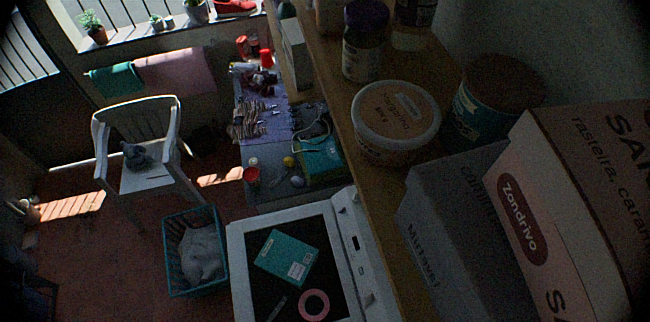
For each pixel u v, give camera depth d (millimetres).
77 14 2933
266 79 1926
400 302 329
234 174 2575
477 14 467
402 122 381
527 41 383
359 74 488
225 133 2824
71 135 2351
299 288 1174
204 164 2633
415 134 370
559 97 354
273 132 1742
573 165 174
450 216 255
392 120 383
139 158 2009
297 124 1779
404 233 357
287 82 1130
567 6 309
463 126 381
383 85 418
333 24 567
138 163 2006
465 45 518
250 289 1186
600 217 154
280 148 1683
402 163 411
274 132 1742
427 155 438
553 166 180
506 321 207
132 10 3114
